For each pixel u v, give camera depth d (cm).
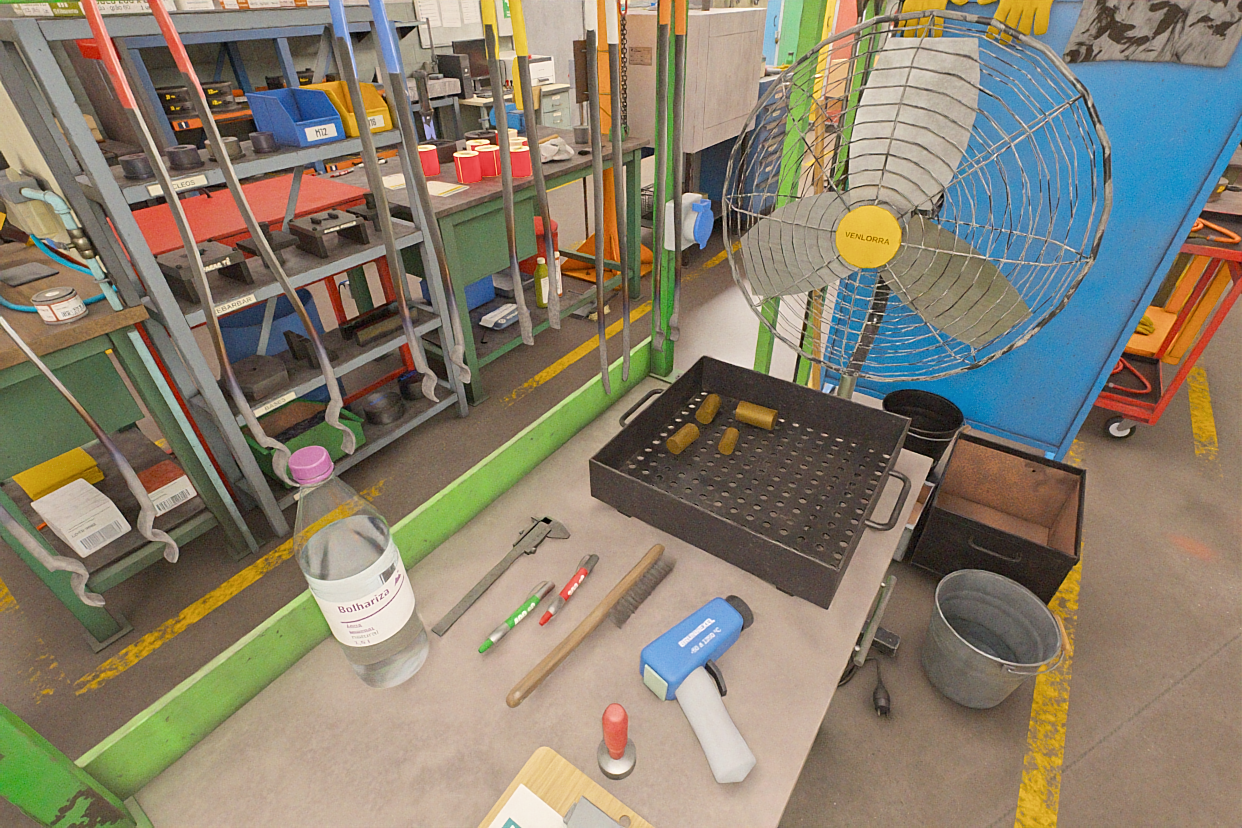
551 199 522.9
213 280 175.8
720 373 109.6
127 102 34.8
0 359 130.9
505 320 284.0
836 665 69.1
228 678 63.6
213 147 39.6
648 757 61.3
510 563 81.6
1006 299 100.1
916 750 144.2
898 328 222.9
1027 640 151.5
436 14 510.2
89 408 162.9
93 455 211.2
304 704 66.5
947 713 151.3
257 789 59.5
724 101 357.5
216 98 351.6
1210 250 193.0
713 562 81.8
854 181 104.5
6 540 145.6
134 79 300.8
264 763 61.5
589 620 71.4
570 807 57.0
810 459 99.0
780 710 65.0
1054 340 194.8
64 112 126.3
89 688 161.0
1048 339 195.6
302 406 219.6
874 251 102.1
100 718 154.3
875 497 79.8
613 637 72.7
